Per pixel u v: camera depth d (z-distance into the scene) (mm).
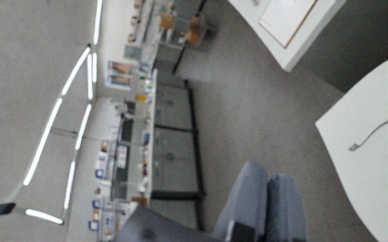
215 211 2440
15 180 2023
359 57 470
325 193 1046
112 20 5230
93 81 6360
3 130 1739
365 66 502
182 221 2601
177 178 2800
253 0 653
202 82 3756
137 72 6765
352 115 289
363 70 516
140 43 5872
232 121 2447
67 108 4033
